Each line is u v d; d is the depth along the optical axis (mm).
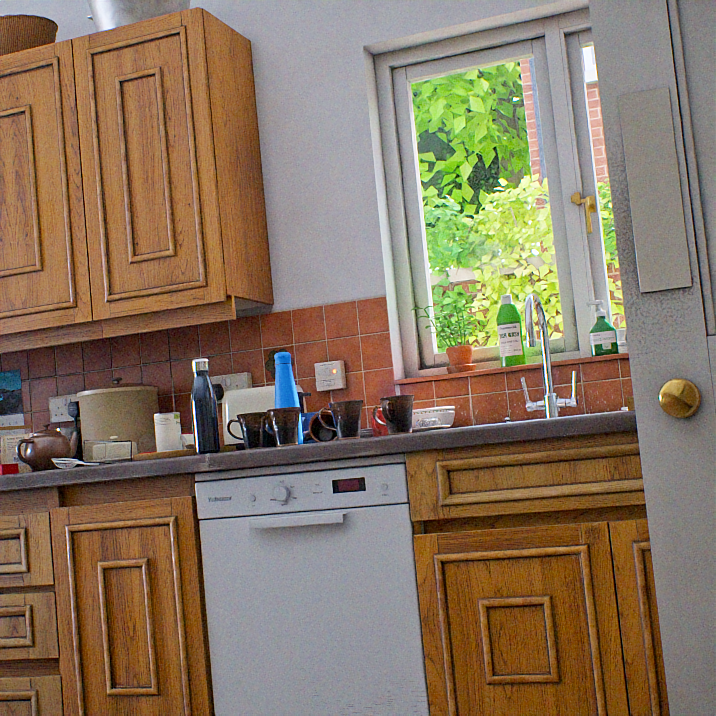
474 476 2880
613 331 3426
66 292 3654
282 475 3062
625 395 3375
